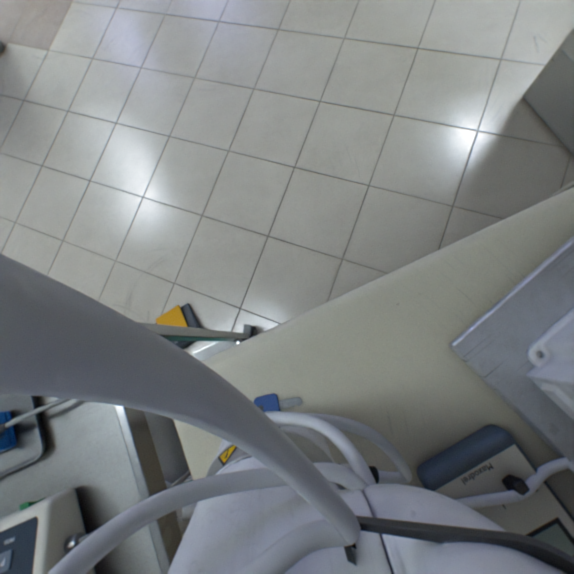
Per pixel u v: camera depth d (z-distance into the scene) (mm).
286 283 1176
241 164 1302
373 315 281
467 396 256
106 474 356
